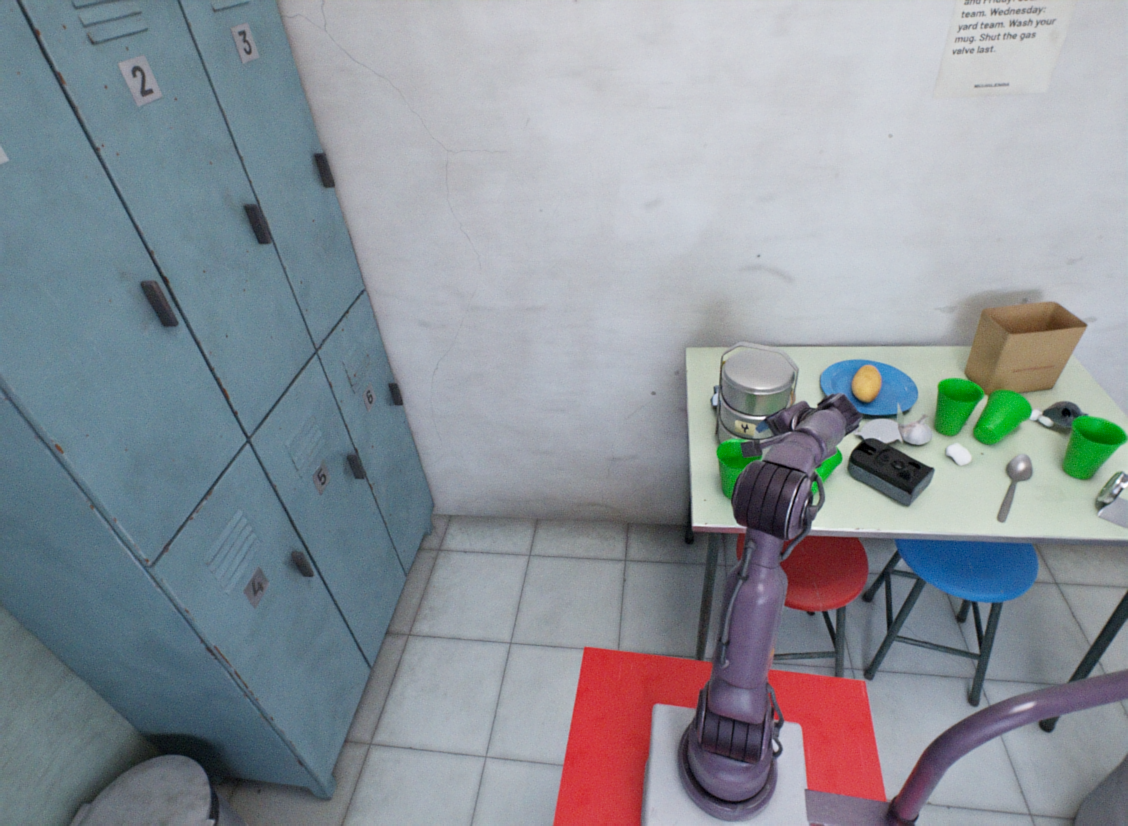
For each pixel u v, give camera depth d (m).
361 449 1.668
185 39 1.037
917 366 1.531
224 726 1.349
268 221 1.264
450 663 1.845
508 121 1.414
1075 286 1.474
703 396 1.514
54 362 0.825
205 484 1.102
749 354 1.293
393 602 1.874
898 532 1.163
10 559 1.026
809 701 1.086
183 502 1.052
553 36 1.296
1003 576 1.391
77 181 0.852
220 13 1.116
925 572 1.427
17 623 1.168
